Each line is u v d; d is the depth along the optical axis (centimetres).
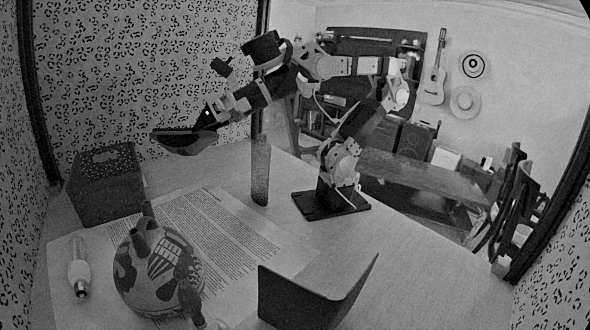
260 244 48.5
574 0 75.9
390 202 187.5
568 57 110.9
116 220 48.0
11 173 28.2
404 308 35.0
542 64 136.0
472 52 193.6
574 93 116.0
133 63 60.8
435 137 243.5
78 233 41.0
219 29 75.5
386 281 41.0
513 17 142.5
